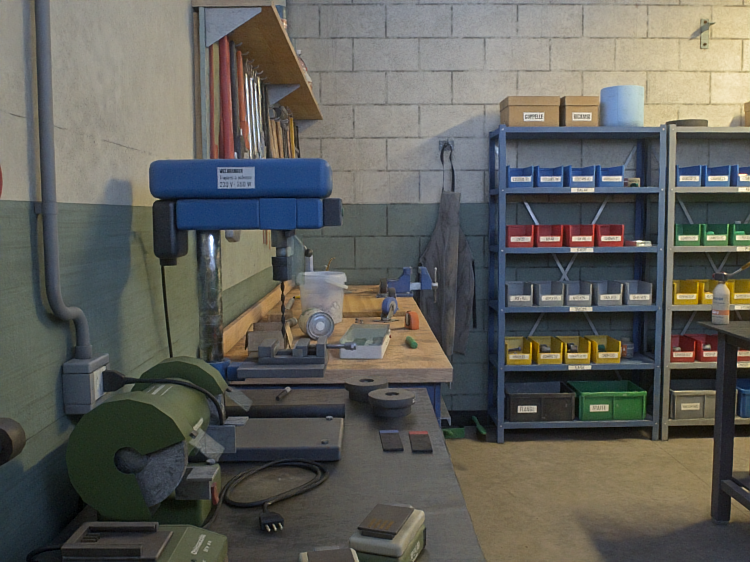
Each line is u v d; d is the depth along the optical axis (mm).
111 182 1309
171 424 955
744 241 4053
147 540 851
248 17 1933
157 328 1594
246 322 2585
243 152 2160
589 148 4336
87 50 1195
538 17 4267
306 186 1328
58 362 1076
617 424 4112
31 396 987
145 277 1511
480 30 4269
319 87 4286
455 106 4305
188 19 1887
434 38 4270
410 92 4295
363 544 896
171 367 1206
